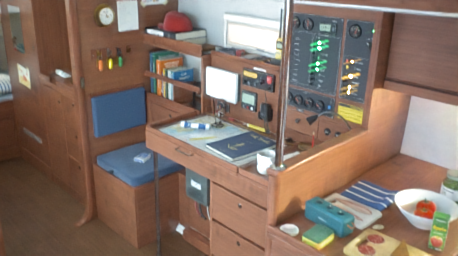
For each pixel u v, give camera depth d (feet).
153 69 10.090
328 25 6.784
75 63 8.947
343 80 6.802
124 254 9.134
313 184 5.541
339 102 7.003
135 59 9.935
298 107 7.589
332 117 7.150
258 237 6.677
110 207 9.748
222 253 7.407
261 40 8.725
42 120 11.447
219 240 7.383
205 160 7.134
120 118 9.883
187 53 8.932
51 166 11.738
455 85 5.470
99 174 9.757
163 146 7.915
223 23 9.463
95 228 9.961
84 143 9.558
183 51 9.016
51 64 11.002
